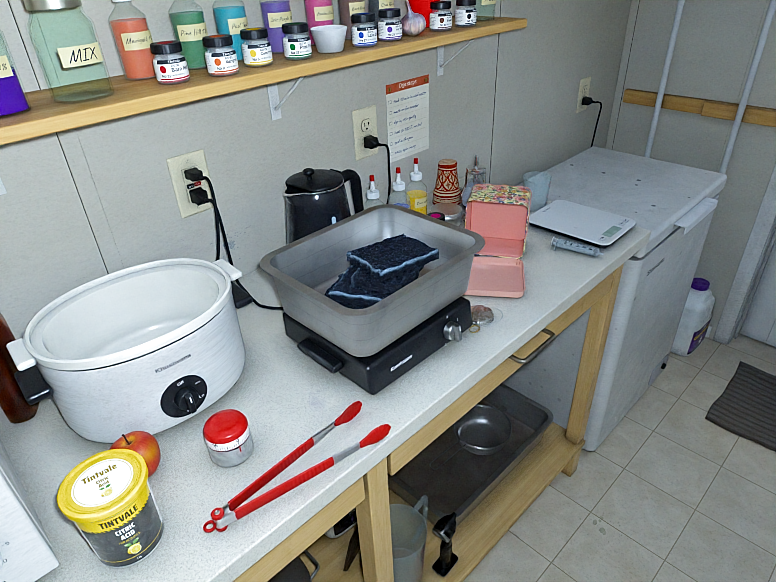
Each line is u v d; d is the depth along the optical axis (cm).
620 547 157.9
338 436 80.6
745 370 216.7
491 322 102.8
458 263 86.9
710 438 190.0
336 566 140.3
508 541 161.1
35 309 95.2
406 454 93.7
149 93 77.4
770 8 170.7
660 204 155.3
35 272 93.0
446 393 87.5
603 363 162.5
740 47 186.4
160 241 107.1
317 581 137.2
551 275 116.1
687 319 217.9
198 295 94.6
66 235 94.4
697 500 169.6
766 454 183.1
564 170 180.9
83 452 80.1
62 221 93.1
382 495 93.1
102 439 79.0
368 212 104.3
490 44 156.1
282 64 91.9
